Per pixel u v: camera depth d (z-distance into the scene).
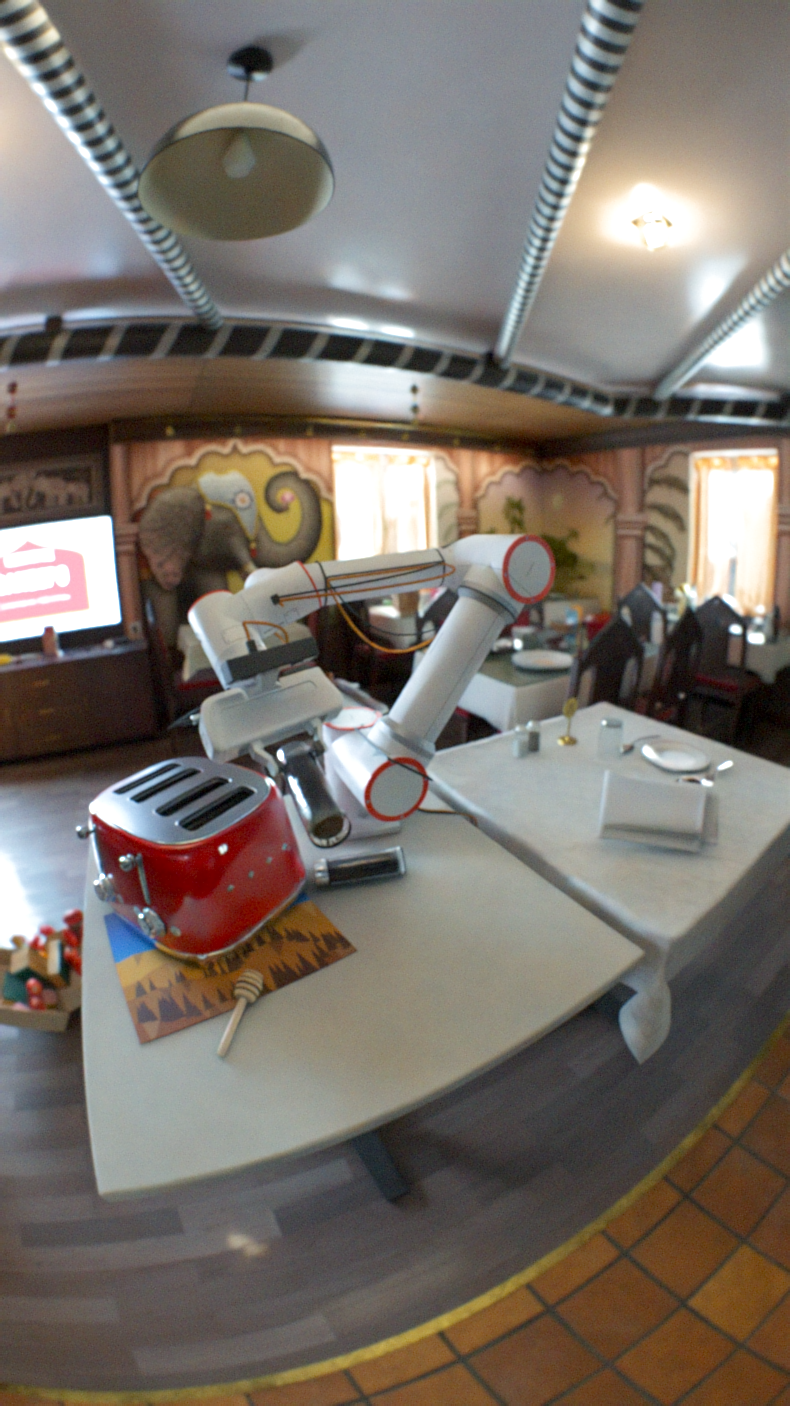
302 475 3.724
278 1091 0.414
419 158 0.804
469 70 0.492
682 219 0.888
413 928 0.682
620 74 0.424
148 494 3.210
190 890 0.570
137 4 0.219
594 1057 1.009
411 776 0.780
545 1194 0.652
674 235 0.981
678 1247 0.426
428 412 3.537
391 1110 0.395
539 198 0.875
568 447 4.319
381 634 3.733
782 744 2.717
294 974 0.591
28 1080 0.834
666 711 2.247
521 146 0.727
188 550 3.446
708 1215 0.476
